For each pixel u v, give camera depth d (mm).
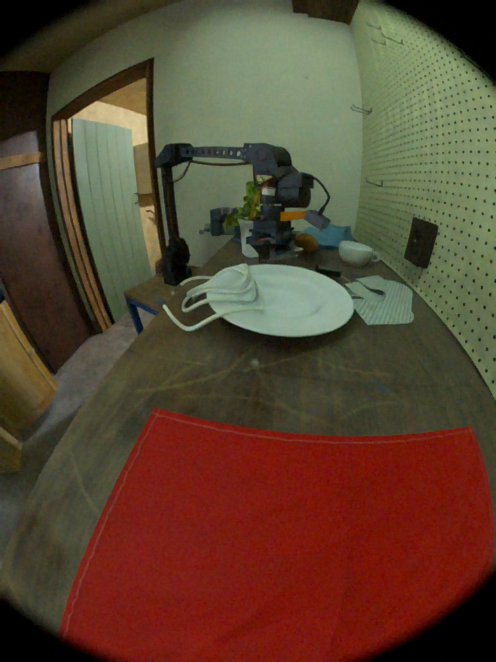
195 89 579
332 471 139
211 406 202
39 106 459
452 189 214
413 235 362
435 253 320
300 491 129
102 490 123
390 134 376
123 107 1287
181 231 1090
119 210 1694
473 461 96
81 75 412
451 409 158
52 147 782
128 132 1399
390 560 61
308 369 238
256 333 297
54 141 745
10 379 731
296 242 631
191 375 236
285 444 165
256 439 171
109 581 56
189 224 1057
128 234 1921
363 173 675
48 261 1173
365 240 747
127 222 1860
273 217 409
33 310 1106
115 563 72
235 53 413
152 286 893
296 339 284
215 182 894
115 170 1459
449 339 263
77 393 1224
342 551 82
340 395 204
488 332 174
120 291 1953
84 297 1585
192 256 1172
